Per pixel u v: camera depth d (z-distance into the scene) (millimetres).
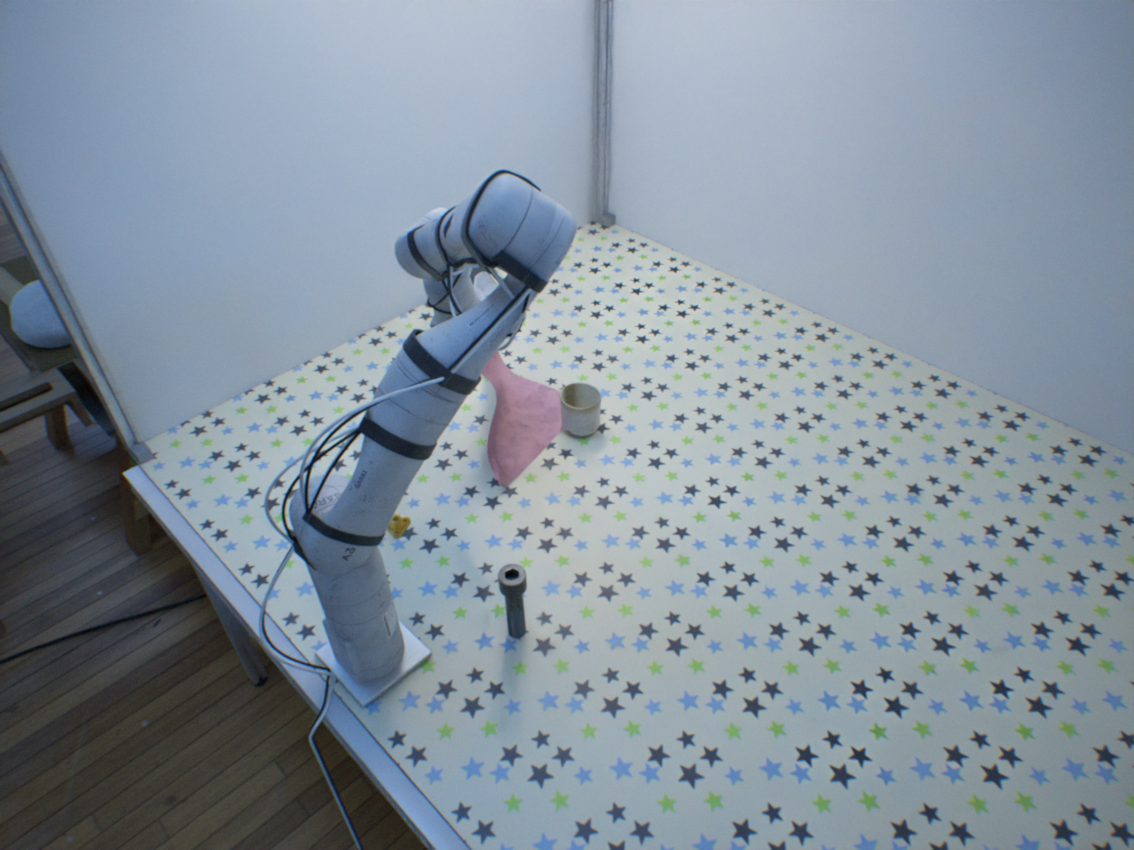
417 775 1066
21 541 2446
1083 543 1335
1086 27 1230
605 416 1594
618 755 1081
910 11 1396
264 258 1559
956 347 1637
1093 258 1377
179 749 1946
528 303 866
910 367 1692
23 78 1158
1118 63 1223
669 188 1981
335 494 974
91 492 2595
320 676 1181
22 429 2830
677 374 1689
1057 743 1082
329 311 1725
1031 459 1483
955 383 1650
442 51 1620
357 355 1759
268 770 1904
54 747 1956
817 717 1116
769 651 1195
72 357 2096
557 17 1783
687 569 1310
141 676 2096
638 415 1594
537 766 1072
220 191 1436
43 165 1226
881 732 1098
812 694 1142
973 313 1577
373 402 850
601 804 1033
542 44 1789
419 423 905
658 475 1470
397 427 905
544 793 1045
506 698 1146
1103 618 1226
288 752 1936
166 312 1472
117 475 2650
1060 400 1536
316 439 851
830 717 1116
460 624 1240
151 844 1784
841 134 1595
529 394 1647
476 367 898
